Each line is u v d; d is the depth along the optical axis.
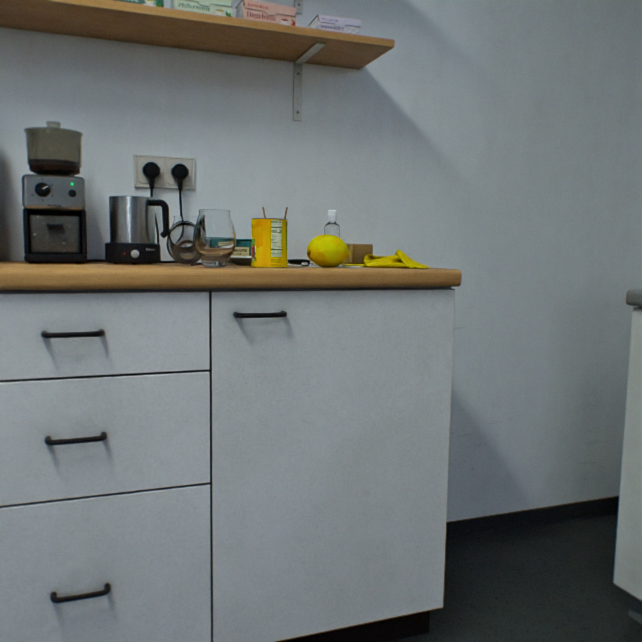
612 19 2.063
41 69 1.517
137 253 1.377
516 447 2.123
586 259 2.135
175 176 1.612
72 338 1.155
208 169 1.677
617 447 2.276
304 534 1.358
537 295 2.083
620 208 2.161
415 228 1.904
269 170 1.733
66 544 1.192
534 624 1.615
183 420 1.242
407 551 1.452
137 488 1.226
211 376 1.256
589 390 2.203
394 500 1.425
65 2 1.323
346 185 1.814
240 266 1.386
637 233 2.198
